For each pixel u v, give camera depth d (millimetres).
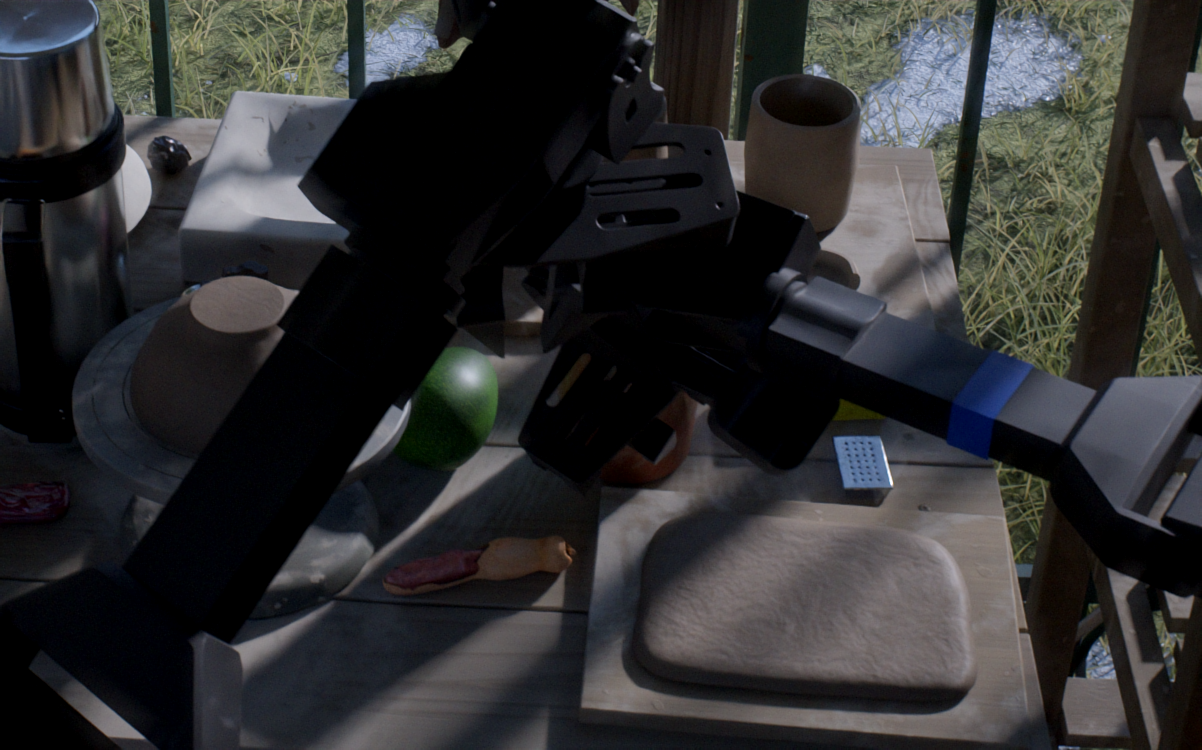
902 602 1317
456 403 1417
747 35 1913
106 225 1407
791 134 1615
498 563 1349
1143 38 1672
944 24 3680
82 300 1415
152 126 1810
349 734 1255
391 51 3607
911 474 1446
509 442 1475
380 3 3737
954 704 1256
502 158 769
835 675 1266
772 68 1927
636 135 841
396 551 1385
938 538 1376
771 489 1434
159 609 740
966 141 1968
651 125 903
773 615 1308
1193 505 847
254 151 1713
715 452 1466
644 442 1116
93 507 1418
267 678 1292
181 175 1749
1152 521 843
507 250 865
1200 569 837
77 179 1369
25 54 1329
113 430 1308
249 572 743
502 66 780
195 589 742
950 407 913
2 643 769
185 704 716
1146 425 889
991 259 3015
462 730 1257
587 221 875
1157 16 1662
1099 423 890
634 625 1313
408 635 1322
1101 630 2232
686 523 1377
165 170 1742
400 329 754
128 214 1646
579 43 778
